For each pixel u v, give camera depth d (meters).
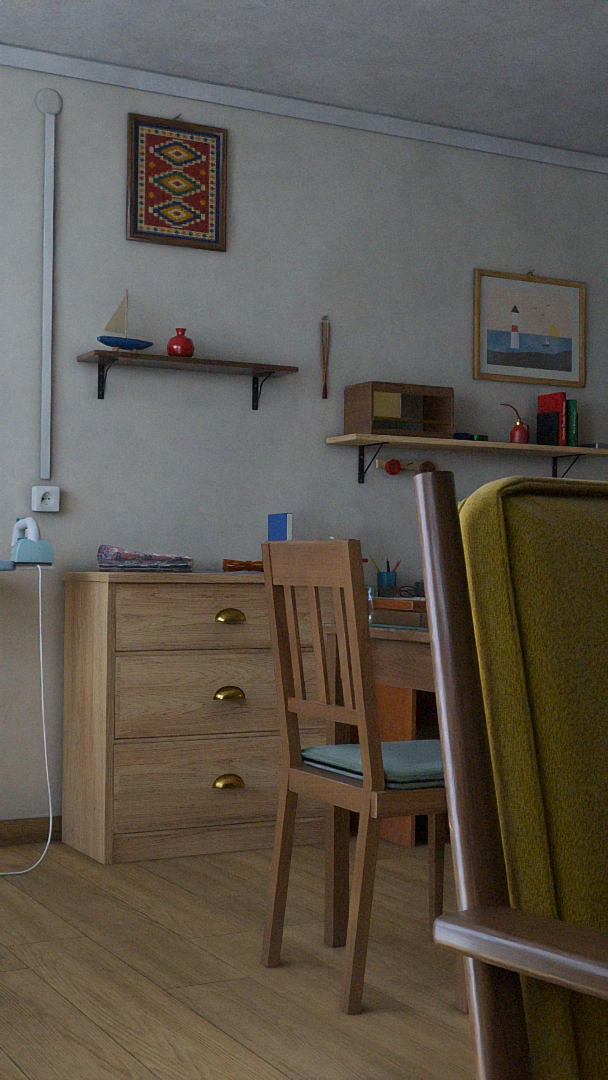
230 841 4.180
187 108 4.572
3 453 4.266
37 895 3.605
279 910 2.990
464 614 1.052
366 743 2.699
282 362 4.722
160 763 4.066
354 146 4.868
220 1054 2.443
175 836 4.097
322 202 4.805
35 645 4.303
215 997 2.766
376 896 3.630
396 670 2.944
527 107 4.783
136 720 4.033
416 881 3.808
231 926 3.313
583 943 0.915
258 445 4.675
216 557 4.596
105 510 4.418
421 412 4.981
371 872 2.692
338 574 2.733
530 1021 1.027
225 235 4.613
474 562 1.081
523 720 1.044
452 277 5.053
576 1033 1.016
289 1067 2.383
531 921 0.971
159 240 4.500
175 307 4.541
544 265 5.250
